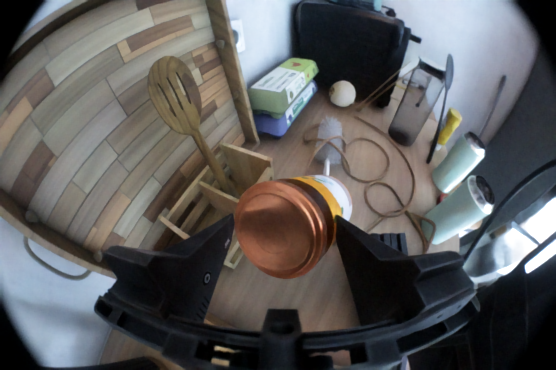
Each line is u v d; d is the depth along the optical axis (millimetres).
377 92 493
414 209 333
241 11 265
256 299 257
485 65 375
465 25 303
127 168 191
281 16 391
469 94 567
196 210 283
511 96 344
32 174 64
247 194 119
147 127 202
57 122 83
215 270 95
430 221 270
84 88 100
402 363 119
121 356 130
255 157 266
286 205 104
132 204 210
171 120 148
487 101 502
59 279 103
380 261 66
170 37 168
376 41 363
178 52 193
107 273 151
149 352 150
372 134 468
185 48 199
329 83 555
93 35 75
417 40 313
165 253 67
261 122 418
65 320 90
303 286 268
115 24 91
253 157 269
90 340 129
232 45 242
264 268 117
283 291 264
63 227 109
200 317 74
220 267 101
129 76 147
